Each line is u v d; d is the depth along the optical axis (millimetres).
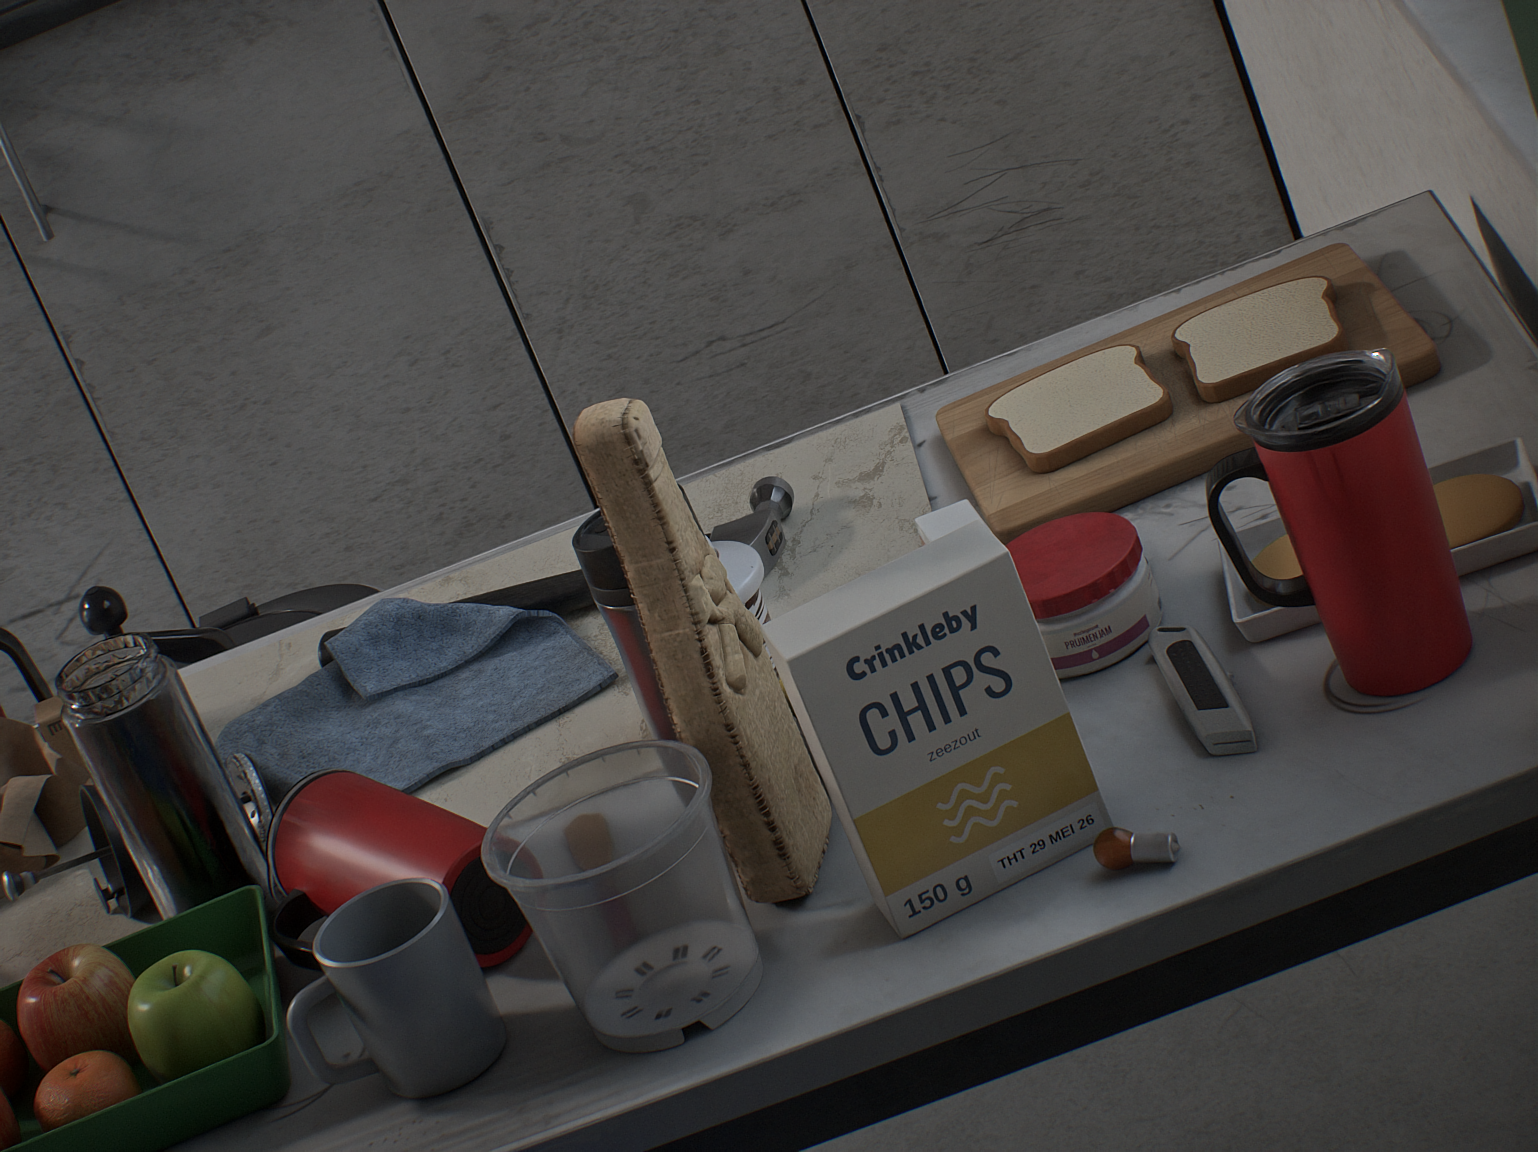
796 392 4185
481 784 2440
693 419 4187
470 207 4095
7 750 2616
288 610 3819
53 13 3913
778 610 2500
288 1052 2242
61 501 4159
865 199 4107
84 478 4151
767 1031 2083
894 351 4177
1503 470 2312
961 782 2093
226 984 2215
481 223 4080
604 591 2198
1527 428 2355
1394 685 2141
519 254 4097
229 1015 2208
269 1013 2282
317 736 2540
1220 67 4084
